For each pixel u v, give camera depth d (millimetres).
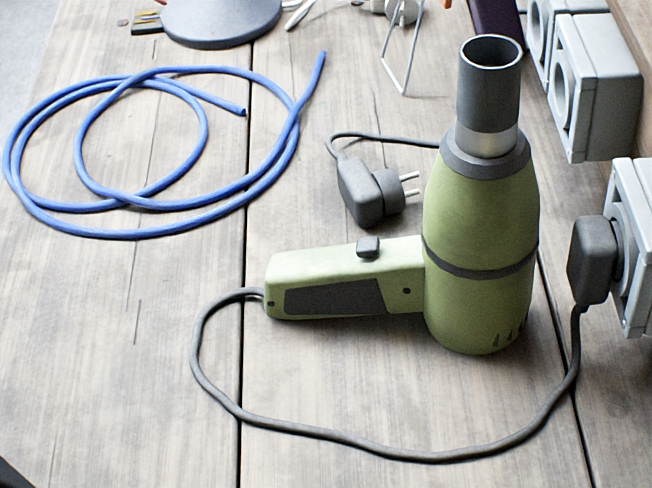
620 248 569
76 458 627
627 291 572
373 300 667
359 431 631
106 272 748
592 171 794
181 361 681
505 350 670
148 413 650
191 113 886
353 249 665
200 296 724
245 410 649
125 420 647
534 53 782
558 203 770
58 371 681
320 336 690
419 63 919
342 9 997
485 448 607
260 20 964
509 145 556
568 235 744
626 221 563
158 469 618
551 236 744
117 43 982
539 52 762
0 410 658
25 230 789
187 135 863
